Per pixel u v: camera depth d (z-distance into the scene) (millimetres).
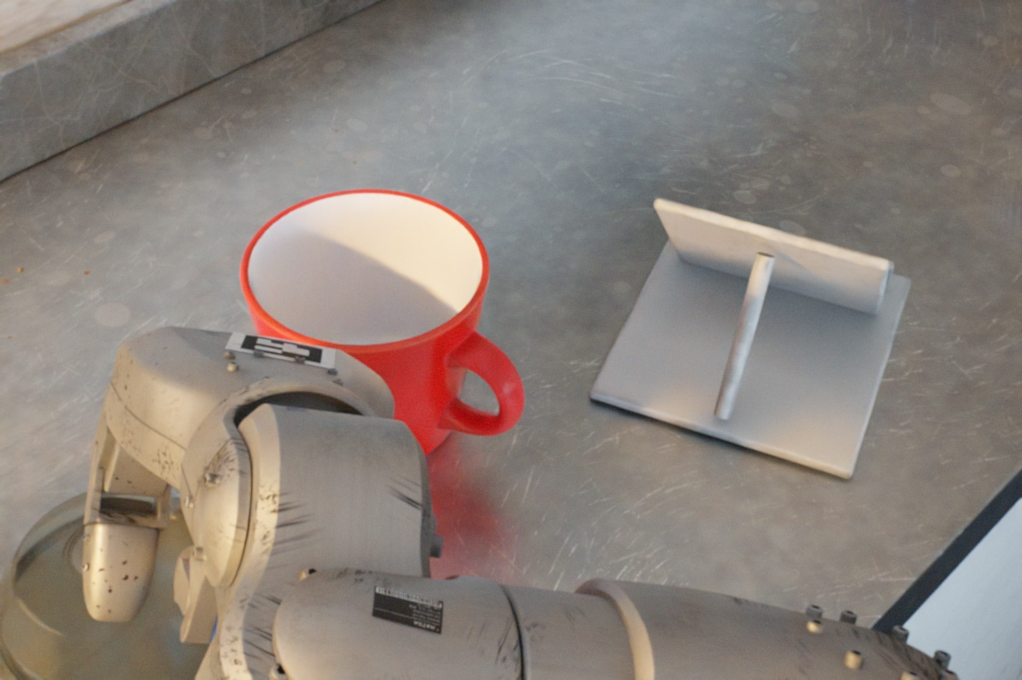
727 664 338
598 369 655
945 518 598
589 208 742
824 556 581
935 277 711
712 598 366
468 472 607
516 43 856
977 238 735
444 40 855
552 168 766
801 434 621
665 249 710
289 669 307
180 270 695
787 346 661
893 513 599
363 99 807
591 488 603
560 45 856
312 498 336
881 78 841
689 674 333
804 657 347
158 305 676
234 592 339
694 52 855
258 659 310
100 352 652
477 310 564
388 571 337
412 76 826
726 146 786
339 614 314
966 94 832
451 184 753
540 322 677
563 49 853
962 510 601
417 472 350
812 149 787
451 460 612
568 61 843
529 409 635
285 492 333
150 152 764
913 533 591
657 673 330
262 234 584
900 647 365
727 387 615
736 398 635
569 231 727
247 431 357
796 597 565
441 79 825
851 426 625
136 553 478
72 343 656
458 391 597
